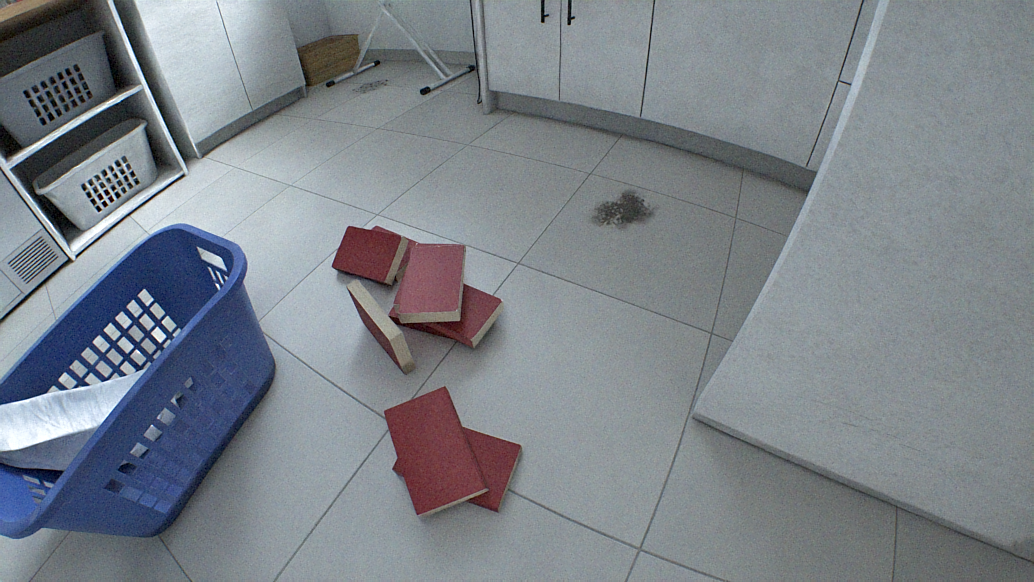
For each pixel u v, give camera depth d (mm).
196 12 1164
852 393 423
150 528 443
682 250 956
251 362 624
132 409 378
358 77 2068
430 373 732
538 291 869
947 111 205
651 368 730
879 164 267
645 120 1321
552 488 583
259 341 647
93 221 1110
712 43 986
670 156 1288
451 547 518
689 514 540
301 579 465
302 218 1087
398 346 672
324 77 2082
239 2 1311
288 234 1036
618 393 697
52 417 411
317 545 505
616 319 813
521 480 593
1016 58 149
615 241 979
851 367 404
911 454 412
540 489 582
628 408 676
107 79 980
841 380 424
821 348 417
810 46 845
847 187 297
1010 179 195
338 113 1666
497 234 1003
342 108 1709
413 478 545
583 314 823
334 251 978
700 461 600
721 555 490
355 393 699
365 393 699
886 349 360
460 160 1272
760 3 840
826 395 452
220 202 1193
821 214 329
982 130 193
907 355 346
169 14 1068
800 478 558
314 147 1424
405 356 700
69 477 290
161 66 1139
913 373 352
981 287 254
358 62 2016
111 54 1054
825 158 317
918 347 332
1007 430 295
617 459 612
